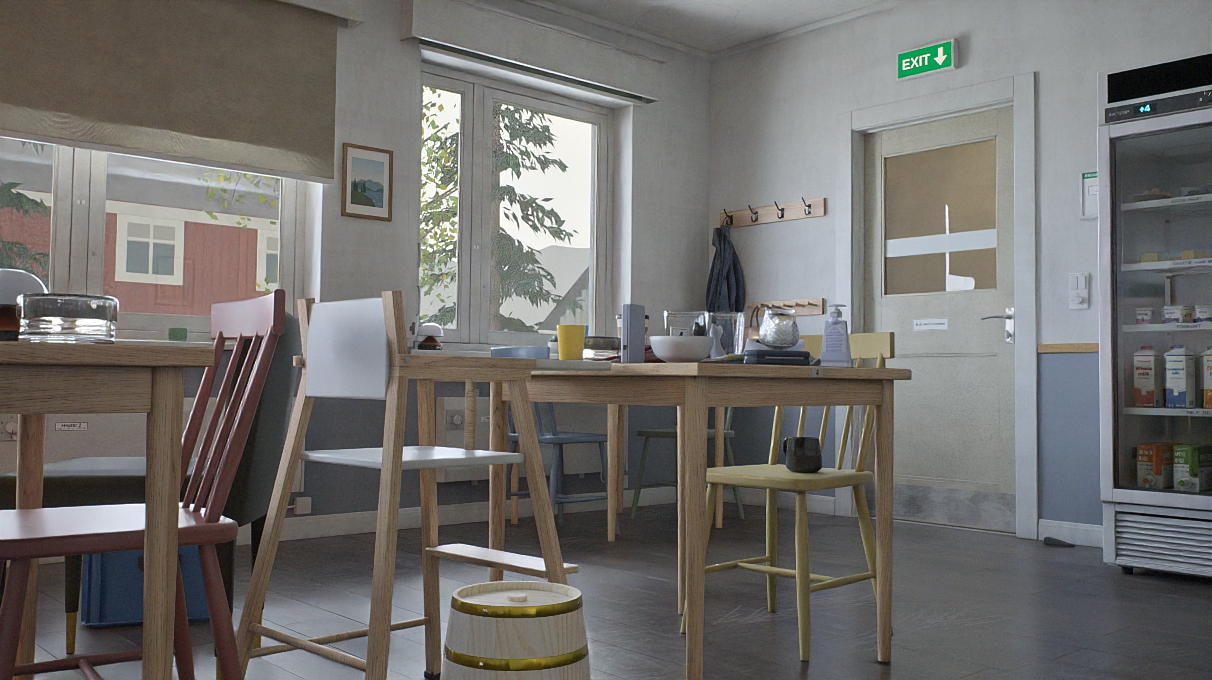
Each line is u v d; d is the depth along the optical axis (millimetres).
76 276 4172
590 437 4760
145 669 1467
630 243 5993
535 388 2628
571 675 1751
